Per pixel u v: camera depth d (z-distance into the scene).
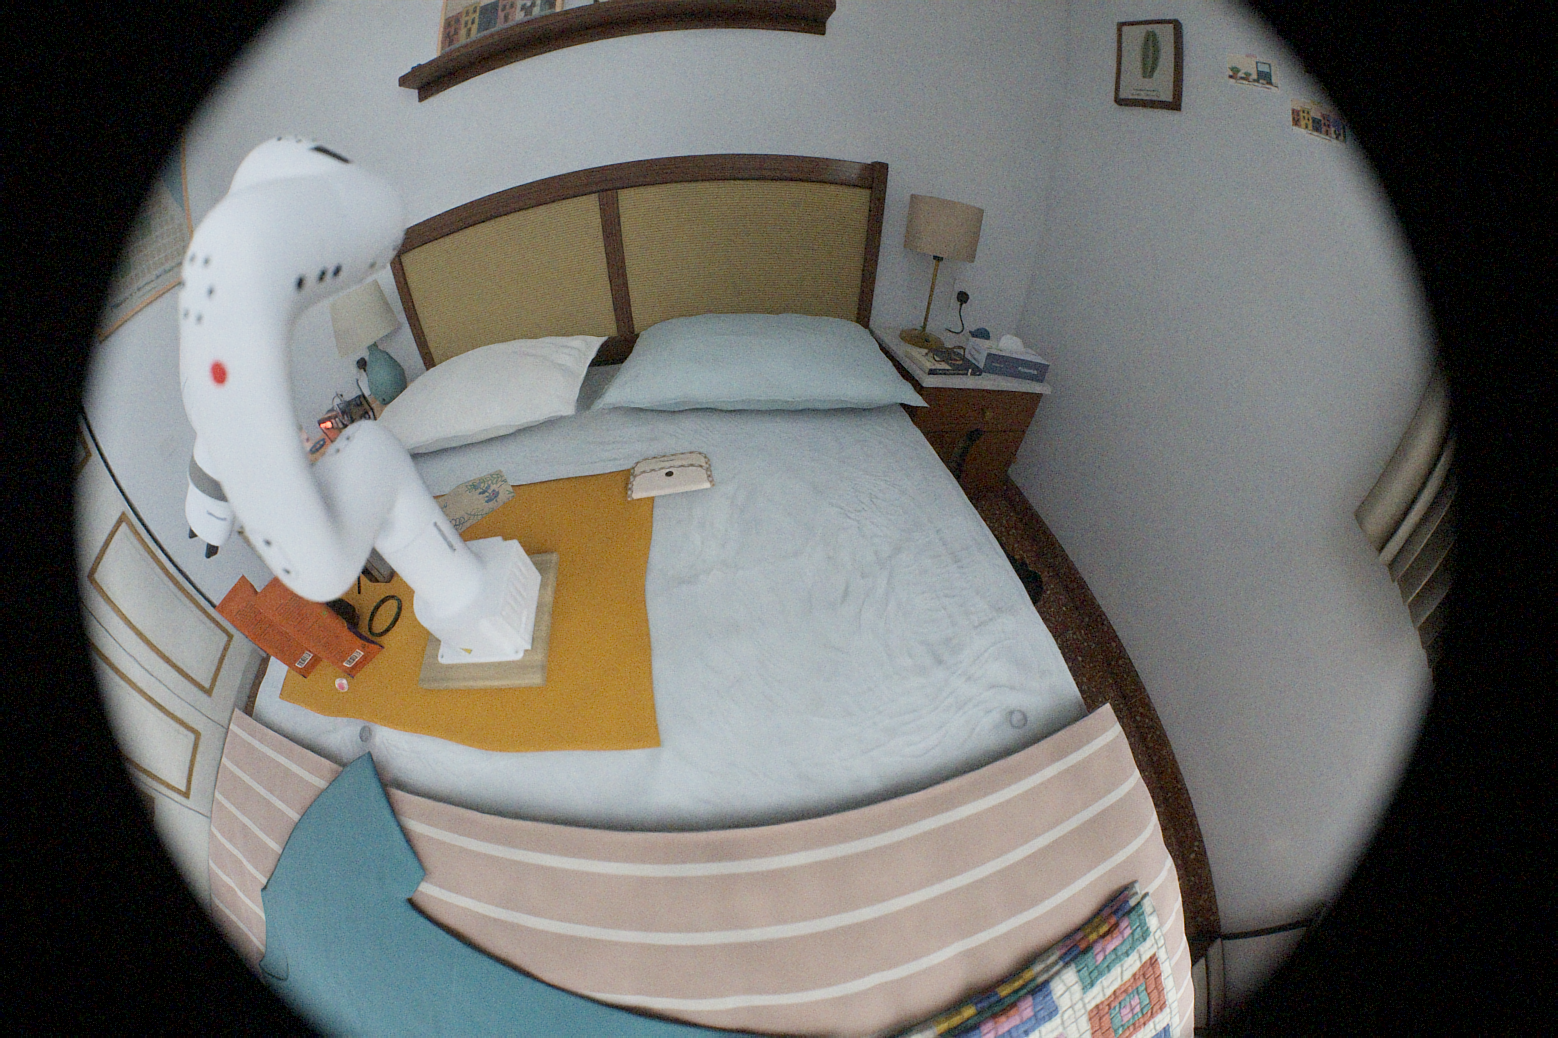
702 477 0.583
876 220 0.822
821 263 0.914
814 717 0.344
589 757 0.301
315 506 0.116
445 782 0.245
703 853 0.232
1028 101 0.556
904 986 0.129
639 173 0.672
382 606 0.381
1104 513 0.863
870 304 0.997
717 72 0.543
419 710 0.291
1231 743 0.333
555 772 0.284
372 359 0.700
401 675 0.316
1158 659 0.631
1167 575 0.634
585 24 0.356
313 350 0.691
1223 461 0.460
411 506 0.243
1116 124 0.414
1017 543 1.178
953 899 0.188
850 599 0.447
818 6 0.374
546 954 0.134
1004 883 0.187
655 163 0.662
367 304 0.589
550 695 0.338
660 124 0.625
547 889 0.184
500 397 0.602
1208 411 0.485
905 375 0.929
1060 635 0.907
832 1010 0.119
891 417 0.769
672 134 0.650
